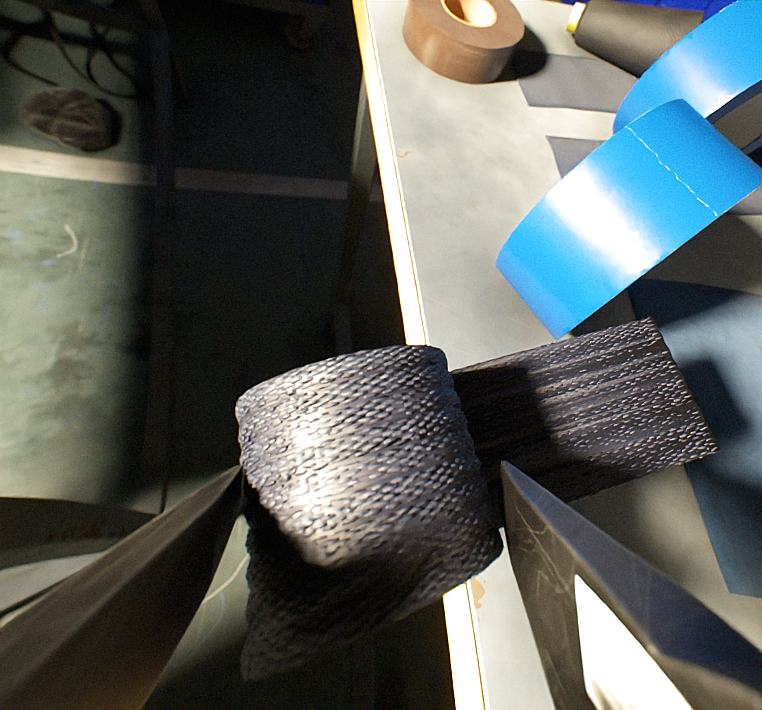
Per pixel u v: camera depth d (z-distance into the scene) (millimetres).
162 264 781
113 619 74
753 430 261
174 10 1337
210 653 723
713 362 278
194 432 835
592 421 159
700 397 262
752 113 326
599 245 175
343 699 737
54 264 916
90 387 831
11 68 1102
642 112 290
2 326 851
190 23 1332
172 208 837
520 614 185
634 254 170
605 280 176
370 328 1028
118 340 876
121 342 875
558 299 193
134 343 880
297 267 1051
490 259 269
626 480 152
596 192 175
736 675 60
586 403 162
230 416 862
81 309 887
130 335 885
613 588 73
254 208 1096
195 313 936
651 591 74
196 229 1027
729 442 253
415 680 766
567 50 413
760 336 301
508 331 248
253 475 102
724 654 66
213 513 93
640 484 226
